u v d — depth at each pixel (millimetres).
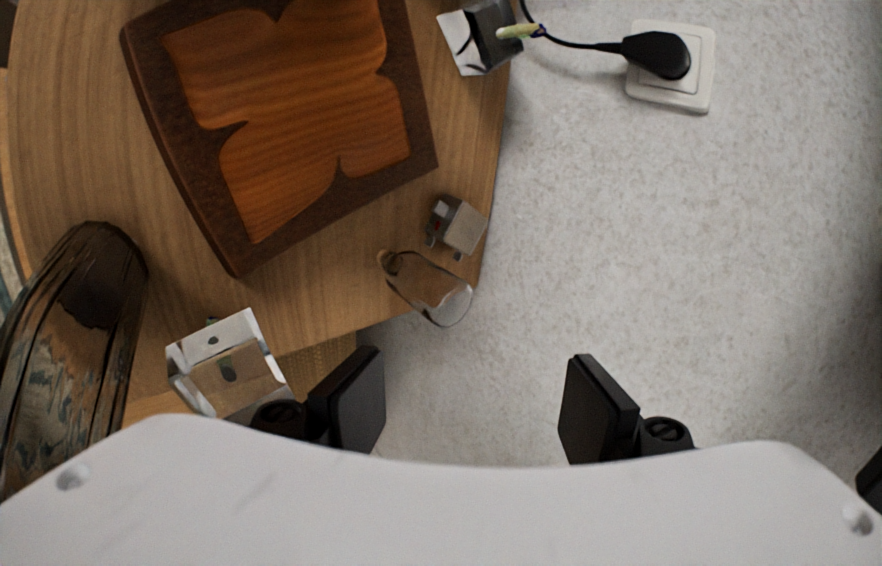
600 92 248
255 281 217
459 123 286
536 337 381
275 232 194
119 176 120
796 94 107
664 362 256
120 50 86
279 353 256
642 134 230
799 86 102
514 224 370
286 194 192
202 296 190
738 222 181
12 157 52
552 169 313
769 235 160
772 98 127
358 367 85
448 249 350
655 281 253
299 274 242
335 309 281
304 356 512
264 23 130
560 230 324
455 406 555
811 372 131
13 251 302
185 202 157
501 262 400
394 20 178
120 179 122
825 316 121
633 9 189
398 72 201
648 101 216
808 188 123
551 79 282
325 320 277
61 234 98
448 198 305
